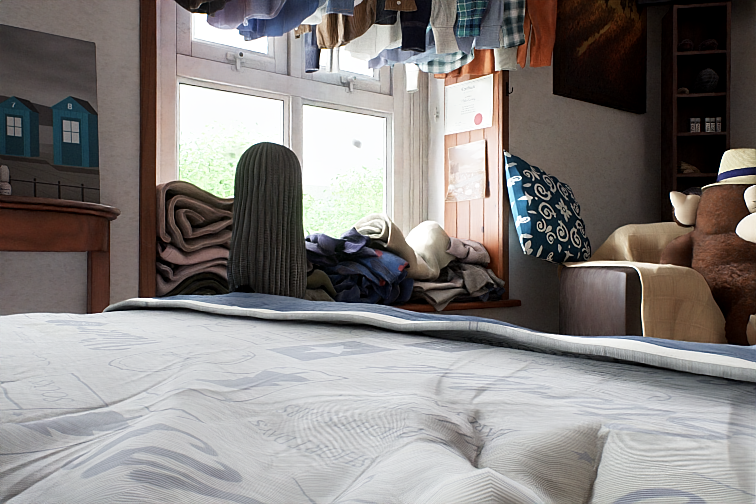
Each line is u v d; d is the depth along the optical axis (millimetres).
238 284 1074
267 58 2338
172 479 202
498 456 264
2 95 1483
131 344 562
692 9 2962
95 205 1363
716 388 389
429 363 468
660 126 3231
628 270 1697
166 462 211
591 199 2885
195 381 372
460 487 171
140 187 1688
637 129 3109
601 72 2879
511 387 383
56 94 1551
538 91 2675
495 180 2535
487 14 2150
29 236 1244
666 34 3038
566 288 2298
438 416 299
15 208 1220
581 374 436
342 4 1854
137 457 210
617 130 3010
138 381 415
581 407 336
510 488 169
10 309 1520
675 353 394
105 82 1652
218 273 1802
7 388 381
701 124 3080
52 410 342
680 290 1621
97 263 1568
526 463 253
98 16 1645
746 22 3096
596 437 288
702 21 3088
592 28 2841
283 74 2435
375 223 2309
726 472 241
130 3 1692
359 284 2101
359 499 202
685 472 242
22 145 1494
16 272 1528
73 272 1601
